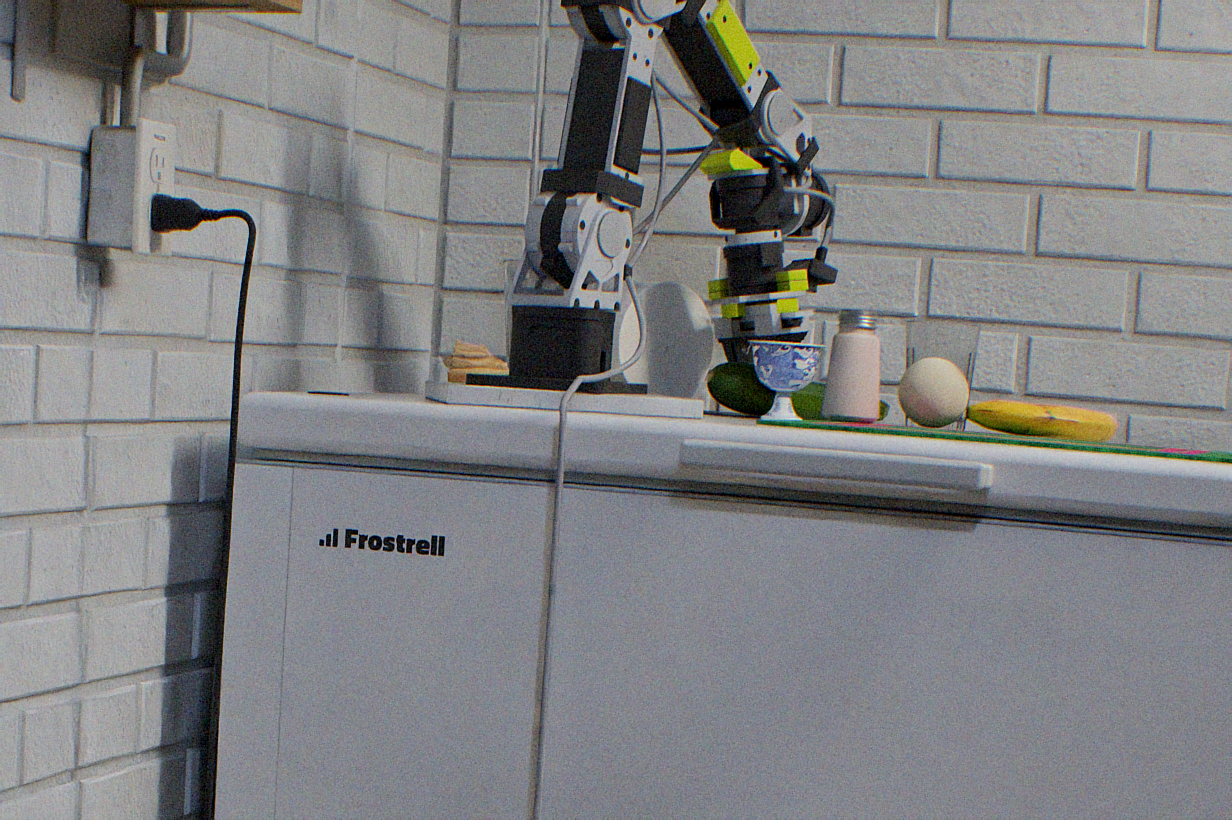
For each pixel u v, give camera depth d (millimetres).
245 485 2422
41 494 2214
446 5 2990
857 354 2541
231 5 2224
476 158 3033
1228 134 2736
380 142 2859
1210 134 2739
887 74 2850
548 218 2426
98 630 2345
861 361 2542
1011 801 2218
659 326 2734
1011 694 2205
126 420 2350
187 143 2395
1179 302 2776
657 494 2292
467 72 3017
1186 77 2738
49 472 2222
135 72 2211
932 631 2221
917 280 2873
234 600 2443
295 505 2408
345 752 2425
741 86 2552
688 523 2282
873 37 2853
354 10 2731
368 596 2396
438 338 3081
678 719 2310
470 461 2345
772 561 2261
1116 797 2186
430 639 2381
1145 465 2137
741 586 2274
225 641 2452
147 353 2372
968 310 2857
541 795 2323
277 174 2595
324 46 2669
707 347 2778
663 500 2287
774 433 2244
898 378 2896
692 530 2282
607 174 2412
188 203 2209
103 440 2310
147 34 2291
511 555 2343
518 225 3025
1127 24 2751
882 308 2890
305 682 2429
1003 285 2840
